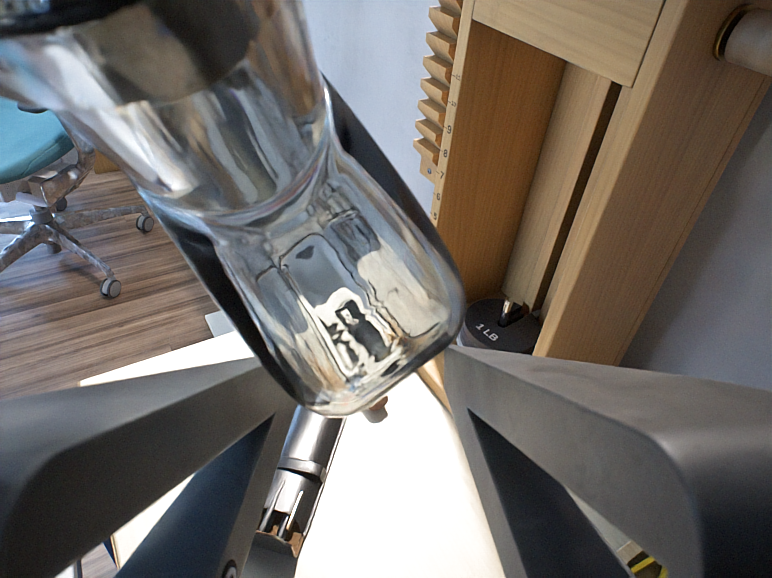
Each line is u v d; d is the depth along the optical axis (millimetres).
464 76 488
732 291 518
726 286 522
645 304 548
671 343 593
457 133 525
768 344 503
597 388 58
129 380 71
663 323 594
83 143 1650
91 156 1715
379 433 575
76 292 1911
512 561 75
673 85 344
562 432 56
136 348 1735
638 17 331
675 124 373
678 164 409
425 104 803
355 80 1031
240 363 90
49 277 1959
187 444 62
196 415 64
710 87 368
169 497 503
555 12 381
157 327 1813
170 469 58
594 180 520
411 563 475
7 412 52
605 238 419
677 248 504
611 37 350
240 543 79
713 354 554
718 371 554
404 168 968
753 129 463
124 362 1688
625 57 345
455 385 104
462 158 549
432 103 808
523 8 404
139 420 51
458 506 519
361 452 556
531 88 541
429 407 607
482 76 499
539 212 637
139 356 1711
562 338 491
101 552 1255
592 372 68
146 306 1885
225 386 73
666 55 323
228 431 74
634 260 471
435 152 827
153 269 2039
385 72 933
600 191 391
